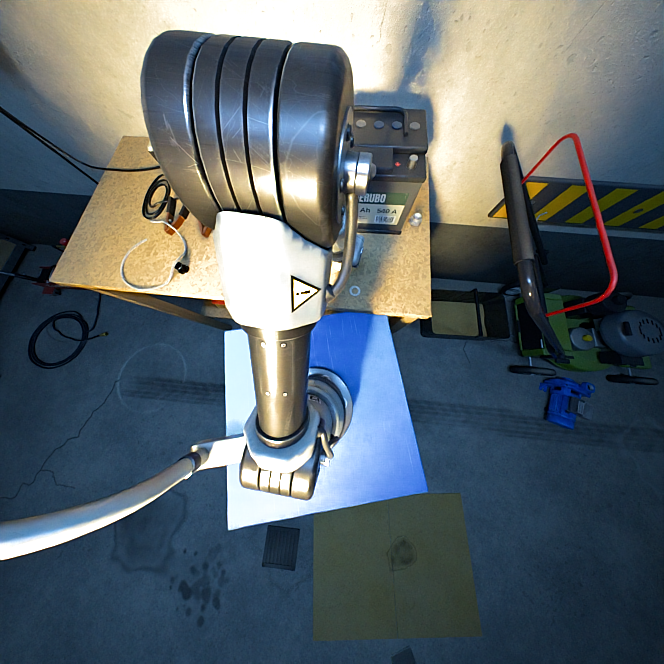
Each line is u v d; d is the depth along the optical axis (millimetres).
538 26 391
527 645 952
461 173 687
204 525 1077
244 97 55
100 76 529
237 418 479
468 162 650
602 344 1093
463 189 744
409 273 535
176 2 405
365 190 83
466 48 426
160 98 56
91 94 570
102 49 480
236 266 81
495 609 986
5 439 1188
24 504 1105
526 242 368
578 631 964
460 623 970
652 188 656
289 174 61
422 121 416
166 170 65
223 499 1107
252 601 997
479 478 1127
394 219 515
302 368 131
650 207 720
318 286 96
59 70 526
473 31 404
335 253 355
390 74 474
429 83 482
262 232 73
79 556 1046
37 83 557
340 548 1046
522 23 390
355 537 1058
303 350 124
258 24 422
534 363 1286
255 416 178
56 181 900
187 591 1007
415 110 424
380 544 1050
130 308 1395
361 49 441
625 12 368
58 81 548
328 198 66
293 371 125
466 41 417
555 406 1134
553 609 985
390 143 400
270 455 152
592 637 958
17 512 1096
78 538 1065
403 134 406
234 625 975
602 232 349
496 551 1043
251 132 57
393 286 525
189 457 300
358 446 463
